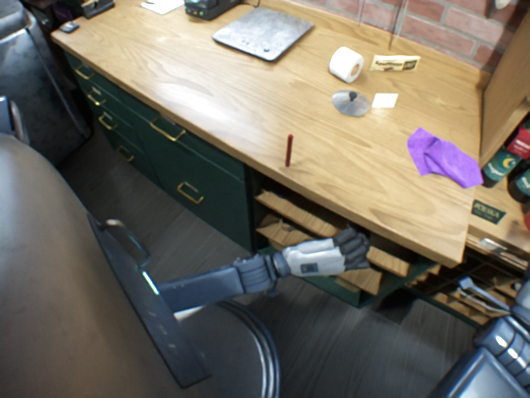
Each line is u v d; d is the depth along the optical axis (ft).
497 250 2.015
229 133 2.279
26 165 0.600
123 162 5.527
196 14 3.608
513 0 2.125
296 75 2.811
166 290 1.822
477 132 2.293
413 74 2.875
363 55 3.090
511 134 2.019
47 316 0.353
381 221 1.748
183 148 3.009
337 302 3.762
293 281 4.022
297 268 2.063
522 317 1.385
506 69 2.203
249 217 3.206
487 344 1.338
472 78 2.745
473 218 2.162
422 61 3.009
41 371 0.305
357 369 3.077
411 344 3.254
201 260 4.230
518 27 2.205
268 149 2.174
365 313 3.612
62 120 5.064
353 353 3.218
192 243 4.430
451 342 3.246
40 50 4.176
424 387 2.936
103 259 0.668
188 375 0.610
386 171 2.029
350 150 2.171
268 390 2.488
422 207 1.804
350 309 3.672
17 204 0.472
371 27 3.158
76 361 0.338
